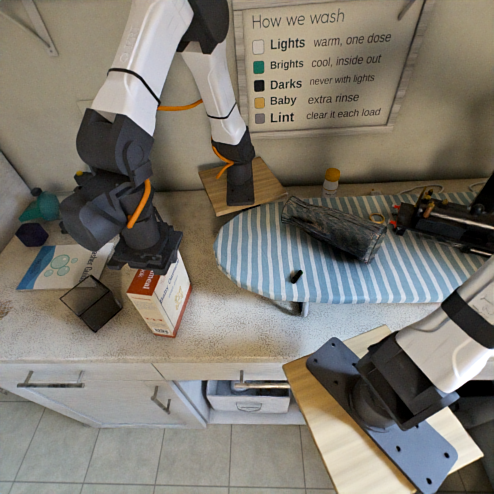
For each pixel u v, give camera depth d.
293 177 0.936
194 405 0.991
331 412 0.398
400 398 0.334
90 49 0.681
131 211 0.410
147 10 0.350
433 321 0.263
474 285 0.228
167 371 0.670
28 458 1.257
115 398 0.888
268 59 0.679
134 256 0.459
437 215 0.566
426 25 0.617
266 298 0.670
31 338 0.643
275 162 0.896
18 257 0.813
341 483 0.348
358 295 0.532
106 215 0.358
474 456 0.356
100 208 0.362
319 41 0.651
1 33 0.661
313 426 0.389
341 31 0.636
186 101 0.765
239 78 0.702
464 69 0.695
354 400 0.380
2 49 0.685
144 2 0.353
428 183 0.906
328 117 0.778
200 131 0.826
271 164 0.901
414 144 0.841
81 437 1.296
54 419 1.353
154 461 1.219
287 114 0.775
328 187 0.822
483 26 0.632
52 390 0.835
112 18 0.636
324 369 0.427
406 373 0.298
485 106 0.758
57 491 1.175
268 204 0.720
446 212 0.559
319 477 1.147
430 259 0.574
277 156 0.880
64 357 0.609
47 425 1.338
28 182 0.973
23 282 0.743
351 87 0.721
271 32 0.640
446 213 0.559
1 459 1.262
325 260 0.591
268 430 1.265
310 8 0.608
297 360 0.448
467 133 0.813
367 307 0.637
